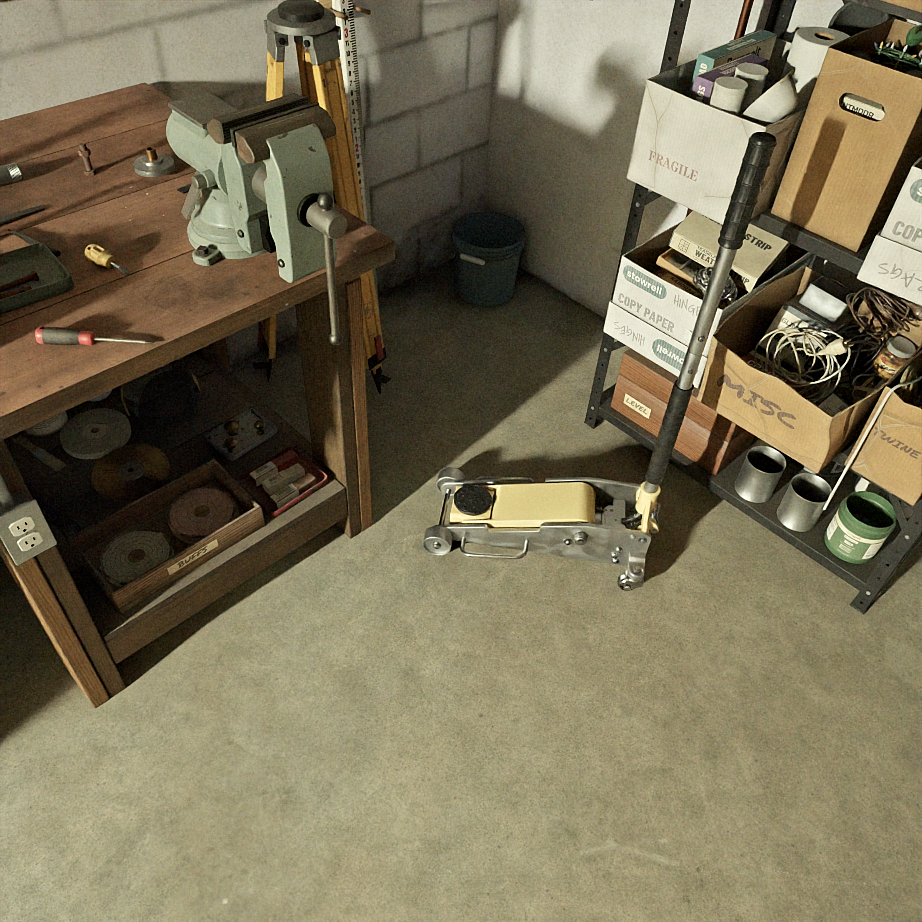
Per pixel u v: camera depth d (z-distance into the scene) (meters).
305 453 2.063
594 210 2.668
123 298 1.326
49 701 1.790
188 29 1.924
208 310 1.314
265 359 2.484
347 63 2.199
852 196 1.595
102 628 1.690
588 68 2.426
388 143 2.551
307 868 1.579
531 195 2.843
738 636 1.988
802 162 1.635
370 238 1.486
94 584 1.763
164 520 1.883
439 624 1.972
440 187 2.826
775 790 1.728
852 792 1.733
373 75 2.369
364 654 1.906
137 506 1.845
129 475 1.959
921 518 1.802
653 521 2.023
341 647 1.916
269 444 2.079
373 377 2.479
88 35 1.780
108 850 1.585
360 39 2.271
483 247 2.956
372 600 2.011
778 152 1.622
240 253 1.414
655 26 2.207
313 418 1.938
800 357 1.940
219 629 1.934
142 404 2.160
